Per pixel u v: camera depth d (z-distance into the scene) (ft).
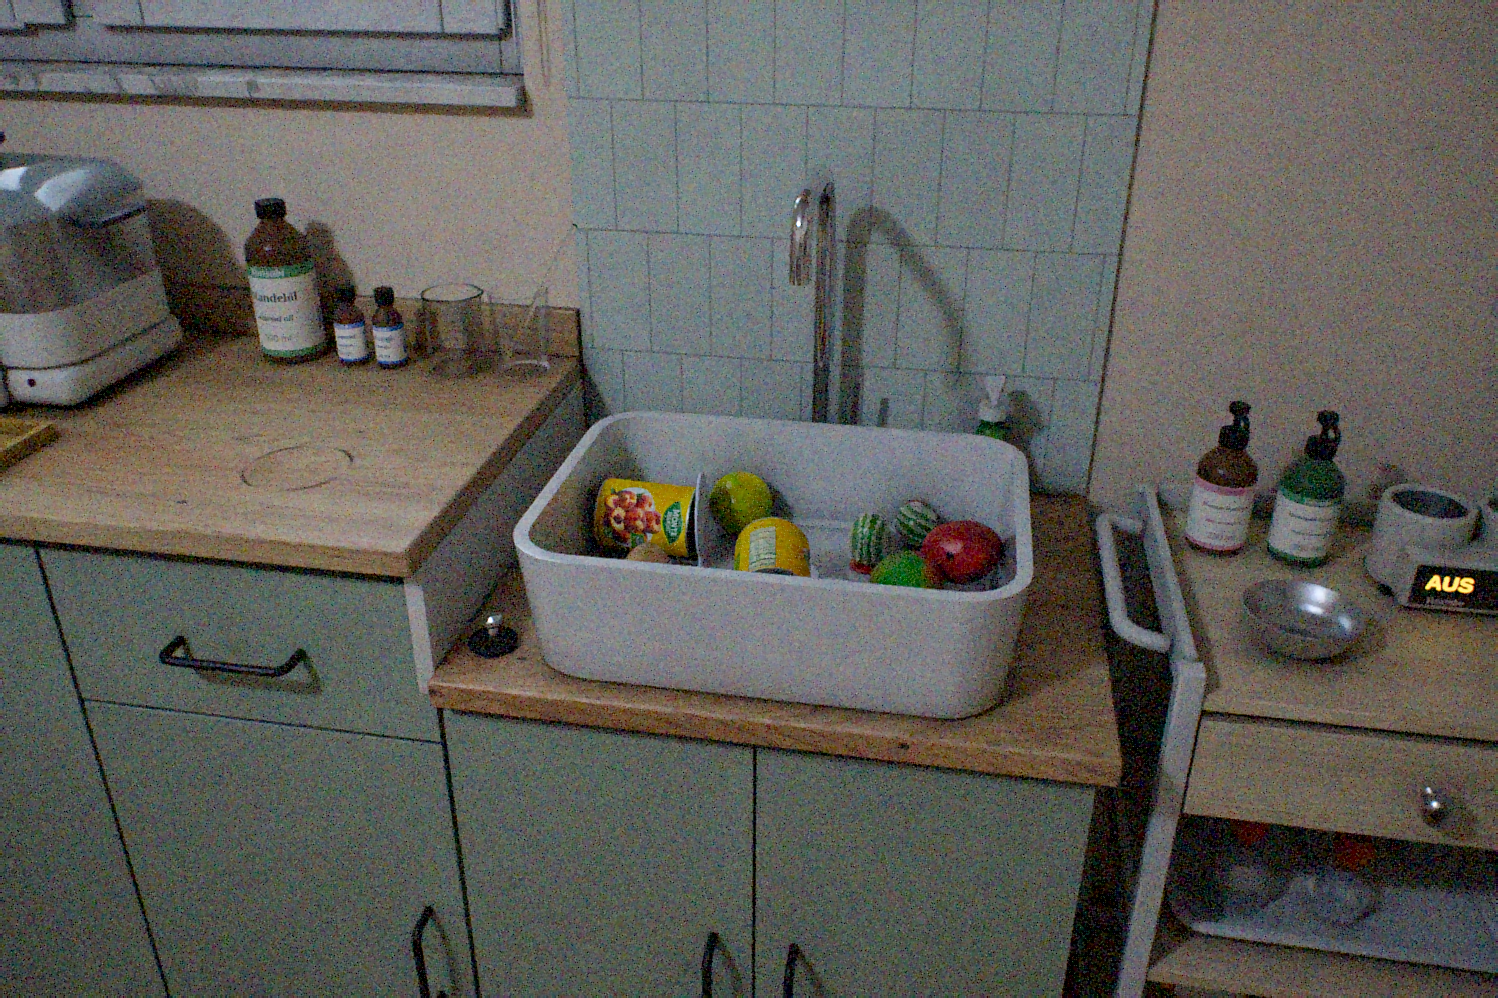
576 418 4.982
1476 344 4.352
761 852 3.862
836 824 3.755
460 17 4.674
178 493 3.829
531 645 3.885
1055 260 4.462
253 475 3.948
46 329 4.254
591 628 3.589
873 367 4.772
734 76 4.381
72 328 4.311
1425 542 3.952
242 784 4.152
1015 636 3.476
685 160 4.547
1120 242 4.392
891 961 3.967
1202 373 4.577
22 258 4.135
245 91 4.676
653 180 4.603
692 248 4.693
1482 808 3.543
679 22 4.334
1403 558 3.971
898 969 3.977
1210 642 3.817
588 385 5.033
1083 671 3.764
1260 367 4.527
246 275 5.130
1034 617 4.044
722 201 4.590
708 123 4.472
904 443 4.318
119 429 4.281
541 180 4.713
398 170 4.802
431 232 4.892
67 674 4.073
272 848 4.266
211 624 3.859
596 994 4.294
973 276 4.543
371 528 3.622
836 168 4.459
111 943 4.665
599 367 4.988
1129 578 4.763
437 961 4.370
